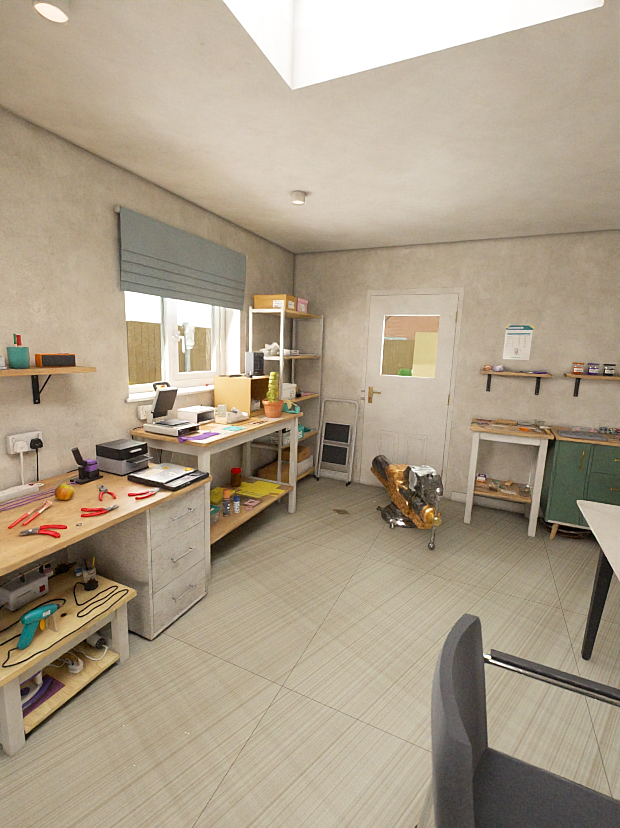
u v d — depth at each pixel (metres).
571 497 2.993
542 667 0.978
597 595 1.830
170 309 2.927
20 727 1.395
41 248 1.922
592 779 1.369
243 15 1.226
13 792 1.270
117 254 2.302
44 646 1.438
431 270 3.677
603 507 1.845
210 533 2.523
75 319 2.113
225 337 3.552
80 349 2.155
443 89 1.495
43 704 1.513
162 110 1.694
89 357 2.208
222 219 3.115
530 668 0.976
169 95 1.589
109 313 2.294
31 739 1.439
